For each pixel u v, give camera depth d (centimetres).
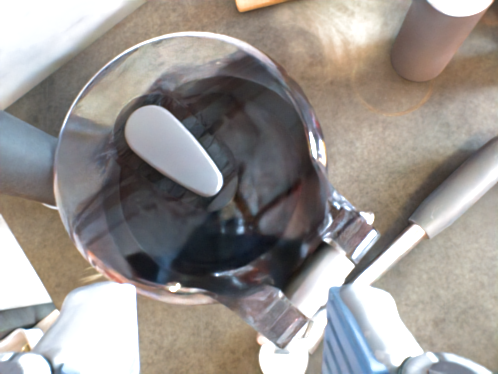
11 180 28.5
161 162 10.6
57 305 36.6
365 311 7.8
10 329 88.6
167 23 40.2
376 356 6.7
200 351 34.4
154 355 34.8
